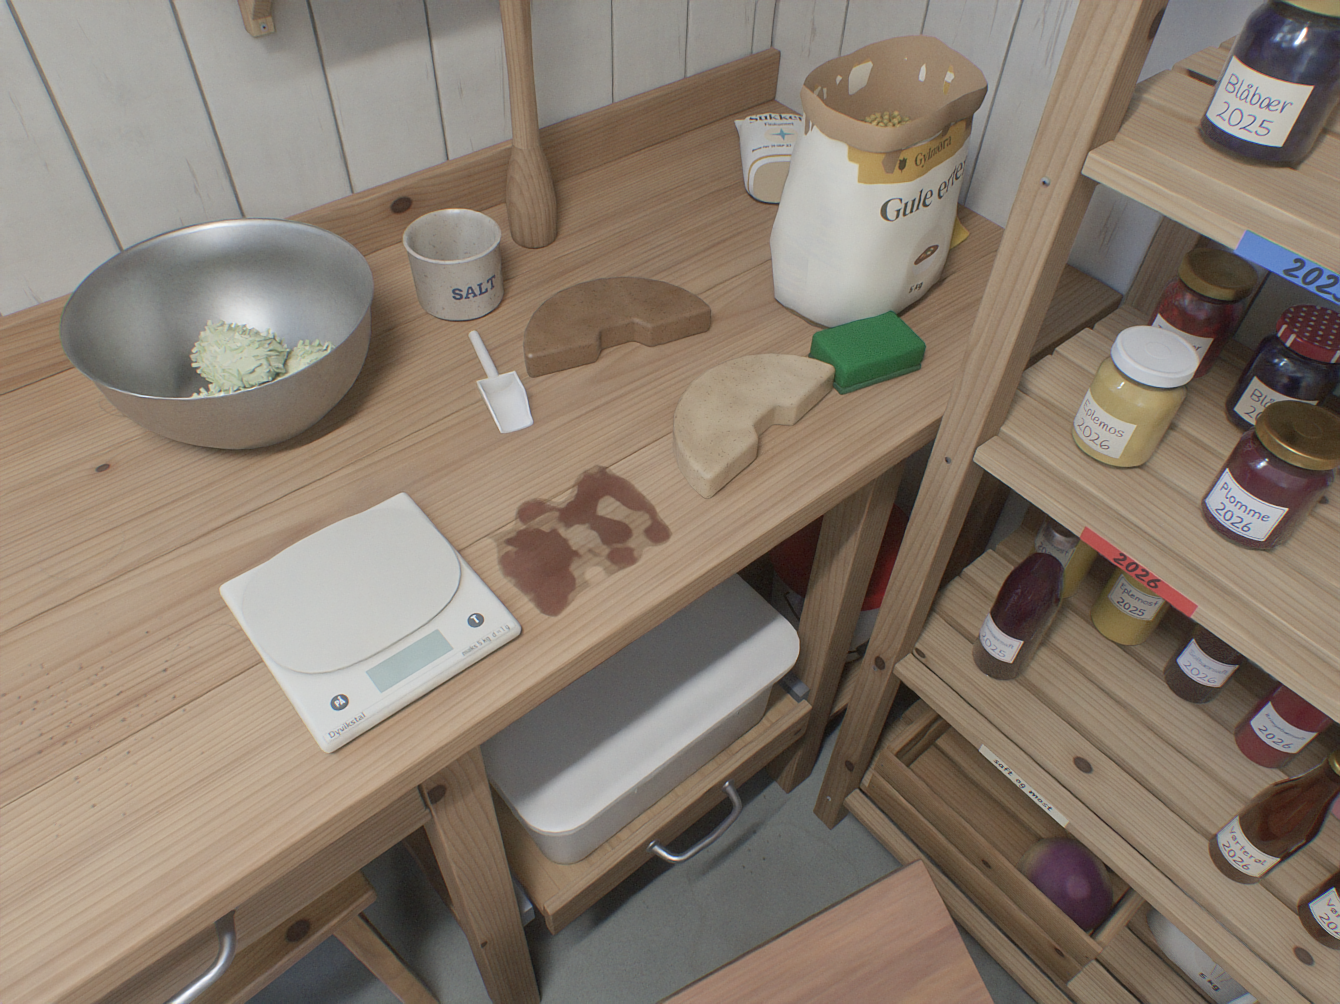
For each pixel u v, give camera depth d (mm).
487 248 1058
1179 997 1316
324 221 1053
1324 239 641
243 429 826
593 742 1122
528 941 1444
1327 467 767
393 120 1060
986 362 858
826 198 942
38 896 634
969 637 1246
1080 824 1074
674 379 996
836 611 1224
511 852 1207
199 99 918
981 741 1137
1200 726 1162
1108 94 666
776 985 1011
